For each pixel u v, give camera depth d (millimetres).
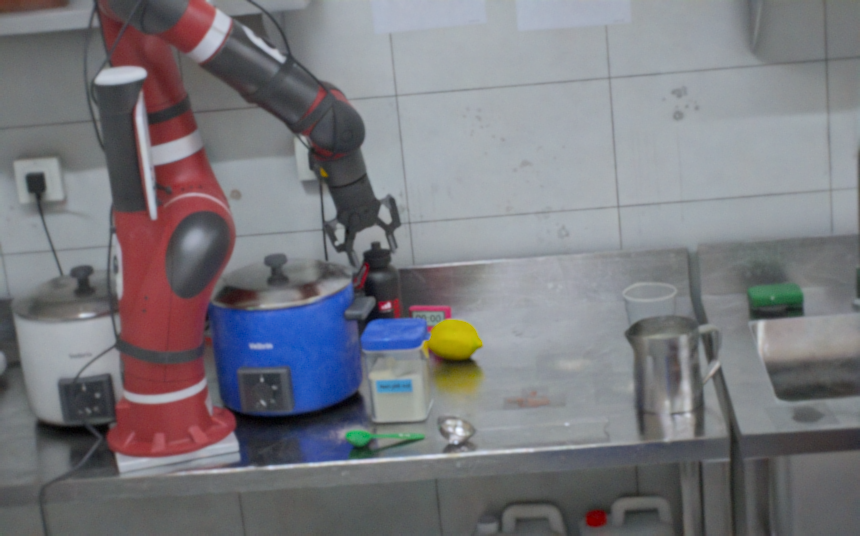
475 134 3422
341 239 3495
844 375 3320
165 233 2880
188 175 3026
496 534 3499
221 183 3474
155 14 2799
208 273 2871
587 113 3400
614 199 3447
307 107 2931
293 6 3089
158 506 3680
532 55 3373
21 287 3555
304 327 2989
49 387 3064
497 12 3353
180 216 2891
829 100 3372
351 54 3389
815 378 3324
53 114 3450
